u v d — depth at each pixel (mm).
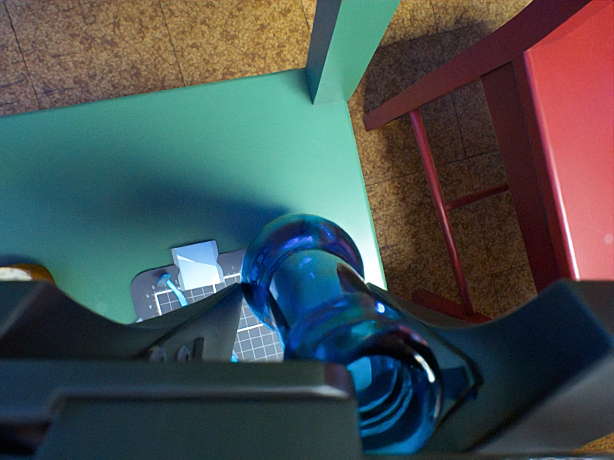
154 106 270
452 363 70
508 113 354
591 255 324
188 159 276
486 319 552
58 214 268
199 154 277
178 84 699
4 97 664
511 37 311
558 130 311
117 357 58
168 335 79
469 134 777
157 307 279
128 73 687
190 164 277
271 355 293
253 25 708
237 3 701
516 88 334
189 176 277
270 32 713
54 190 266
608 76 313
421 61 753
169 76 696
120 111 268
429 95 468
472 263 801
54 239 269
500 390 55
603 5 254
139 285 276
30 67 666
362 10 172
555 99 309
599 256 325
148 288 277
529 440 59
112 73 683
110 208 272
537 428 54
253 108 279
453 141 774
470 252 798
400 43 745
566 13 258
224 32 702
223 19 700
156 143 272
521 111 337
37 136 262
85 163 267
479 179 788
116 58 682
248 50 710
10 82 664
